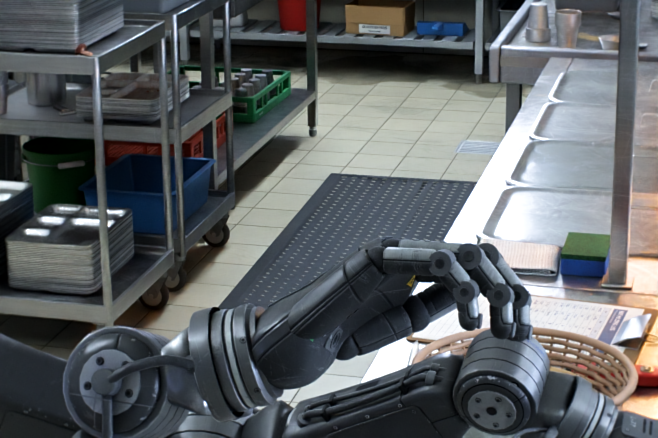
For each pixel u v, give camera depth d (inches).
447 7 323.44
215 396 35.32
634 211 107.93
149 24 180.56
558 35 162.95
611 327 87.78
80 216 184.21
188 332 35.72
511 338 35.14
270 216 224.30
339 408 49.80
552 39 168.34
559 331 78.43
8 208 180.65
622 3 89.44
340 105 286.15
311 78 262.27
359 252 34.70
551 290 93.90
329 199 230.58
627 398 71.44
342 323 35.80
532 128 128.77
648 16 180.73
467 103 286.96
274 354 34.93
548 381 47.95
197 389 35.41
